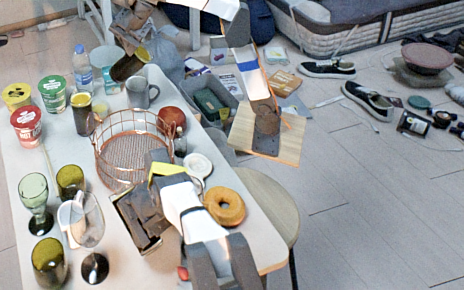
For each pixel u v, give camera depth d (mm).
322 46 2784
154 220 1036
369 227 1980
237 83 2657
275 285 1823
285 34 3025
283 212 1555
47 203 1345
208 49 3014
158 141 1485
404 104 2498
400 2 2793
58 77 1636
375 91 2464
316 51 2815
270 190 1622
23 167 1459
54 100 1589
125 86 1580
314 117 2465
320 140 2342
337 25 2722
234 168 1703
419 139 2314
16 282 1921
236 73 2796
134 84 1626
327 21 2723
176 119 1474
